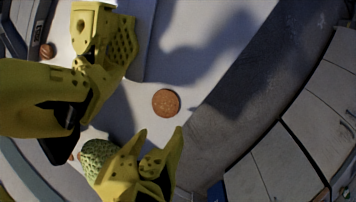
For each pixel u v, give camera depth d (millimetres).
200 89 231
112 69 179
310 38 873
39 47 204
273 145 1049
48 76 69
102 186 95
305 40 893
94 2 112
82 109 110
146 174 98
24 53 197
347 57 524
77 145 311
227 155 1445
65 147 187
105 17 135
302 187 614
